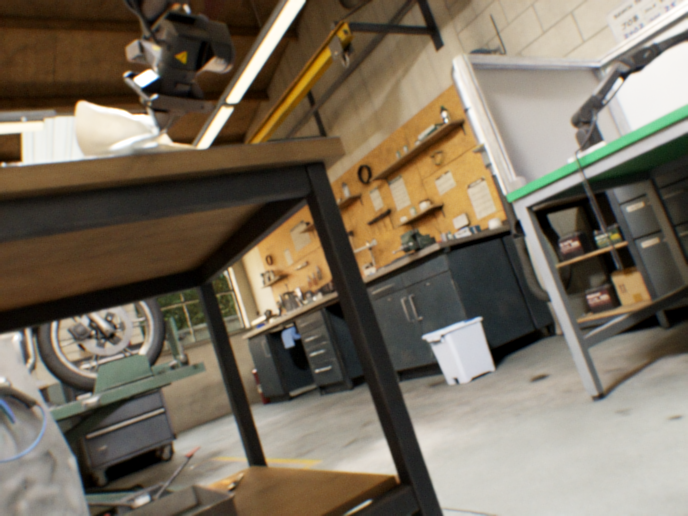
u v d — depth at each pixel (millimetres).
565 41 3703
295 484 1120
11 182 722
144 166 820
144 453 4870
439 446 2095
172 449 4995
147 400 4560
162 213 843
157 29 865
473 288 3870
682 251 2603
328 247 987
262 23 5964
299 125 6469
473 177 4521
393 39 5012
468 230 4090
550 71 2558
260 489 1181
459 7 4353
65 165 762
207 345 8015
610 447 1485
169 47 841
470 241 4070
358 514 865
